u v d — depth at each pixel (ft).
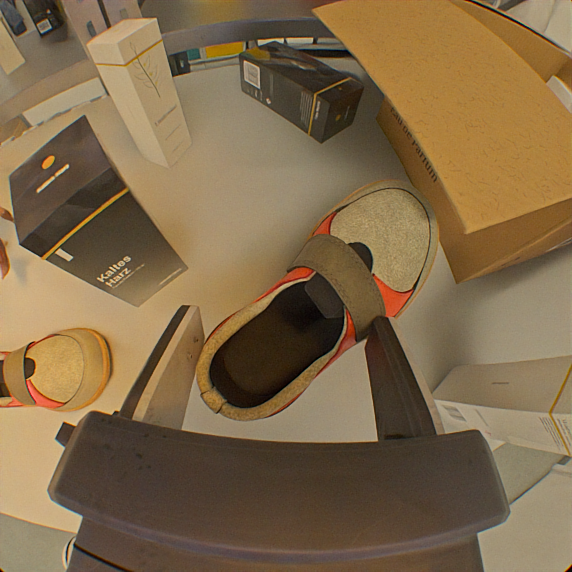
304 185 0.772
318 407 0.603
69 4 0.458
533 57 0.529
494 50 0.296
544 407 0.268
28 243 0.270
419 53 0.338
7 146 0.822
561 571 0.908
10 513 0.408
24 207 0.273
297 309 0.459
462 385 0.527
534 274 0.737
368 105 0.904
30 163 0.296
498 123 0.281
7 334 0.594
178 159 0.785
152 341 0.627
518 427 0.331
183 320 0.327
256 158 0.794
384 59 0.355
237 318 0.374
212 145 0.805
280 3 0.865
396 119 0.761
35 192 0.280
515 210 0.260
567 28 2.123
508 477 2.960
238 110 0.859
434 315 0.679
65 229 0.309
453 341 0.660
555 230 0.356
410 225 0.397
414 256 0.397
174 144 0.725
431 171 0.689
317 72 0.702
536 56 0.521
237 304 0.665
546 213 0.368
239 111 0.858
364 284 0.340
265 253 0.705
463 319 0.679
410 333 0.662
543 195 0.248
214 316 0.654
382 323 0.342
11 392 0.425
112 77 0.452
